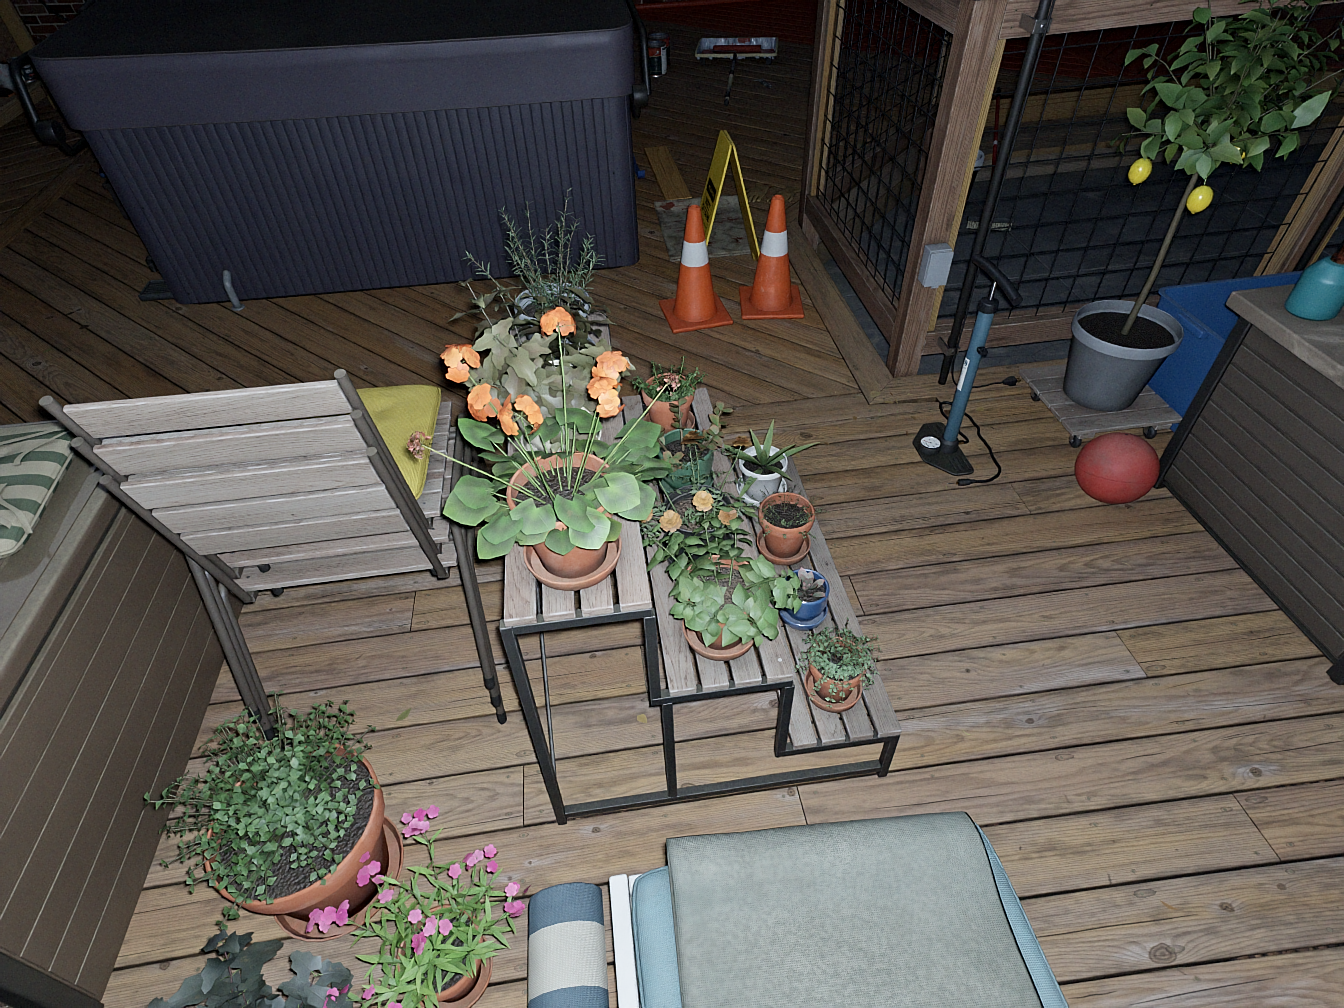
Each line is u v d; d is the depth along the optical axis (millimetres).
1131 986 1430
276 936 1537
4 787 1289
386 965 1283
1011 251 4291
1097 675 1898
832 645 1597
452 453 1785
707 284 3080
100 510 1603
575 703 1887
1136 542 2210
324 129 2992
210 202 3119
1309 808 1655
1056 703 1846
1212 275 4004
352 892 1469
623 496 1062
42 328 3292
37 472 1600
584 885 1467
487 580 2189
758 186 4135
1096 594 2080
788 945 1025
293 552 1571
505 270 3471
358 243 3303
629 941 1193
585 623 1203
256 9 3115
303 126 2976
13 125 5214
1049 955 1467
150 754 1663
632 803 1648
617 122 3109
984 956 1010
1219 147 1835
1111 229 4430
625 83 3005
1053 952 1471
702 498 1341
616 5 3067
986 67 2152
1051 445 2536
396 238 3309
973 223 4457
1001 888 1082
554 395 1283
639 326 3172
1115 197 4735
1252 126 1859
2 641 1357
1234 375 2031
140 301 3446
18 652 1352
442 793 1733
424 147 3079
